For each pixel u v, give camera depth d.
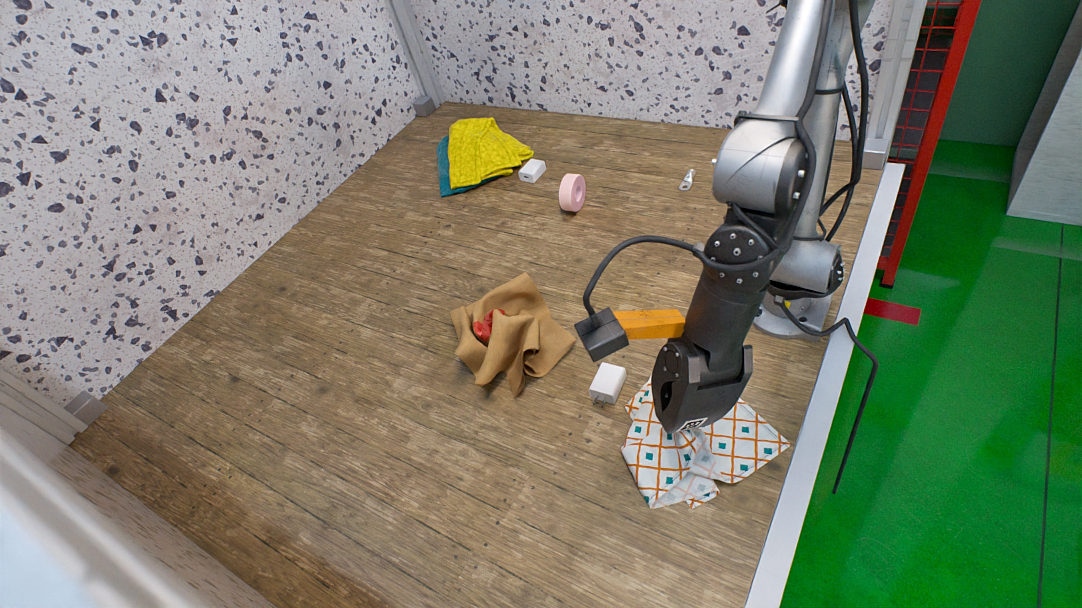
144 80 0.984
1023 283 1.745
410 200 1.266
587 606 0.643
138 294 1.056
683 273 0.949
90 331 1.005
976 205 1.990
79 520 0.111
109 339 1.034
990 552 1.299
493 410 0.846
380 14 1.358
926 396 1.573
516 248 1.081
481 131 1.290
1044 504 1.340
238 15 1.088
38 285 0.927
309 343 1.026
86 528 0.109
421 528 0.746
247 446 0.899
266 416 0.932
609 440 0.774
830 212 0.971
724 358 0.607
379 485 0.802
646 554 0.666
